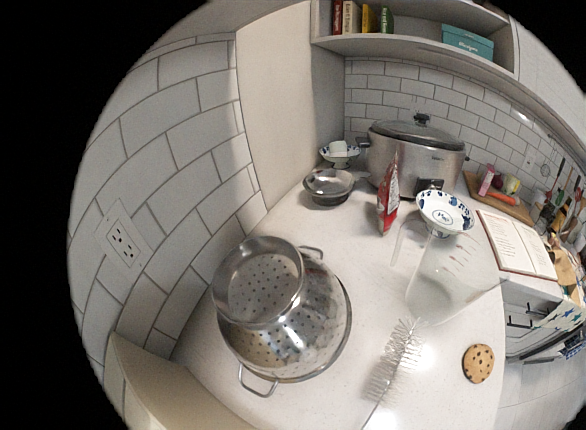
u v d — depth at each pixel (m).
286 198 0.502
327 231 0.411
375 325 0.273
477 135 0.554
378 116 0.681
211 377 0.187
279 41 0.197
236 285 0.195
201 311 0.265
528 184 0.555
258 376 0.206
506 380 0.724
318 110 0.513
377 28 0.311
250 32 0.116
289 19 0.151
